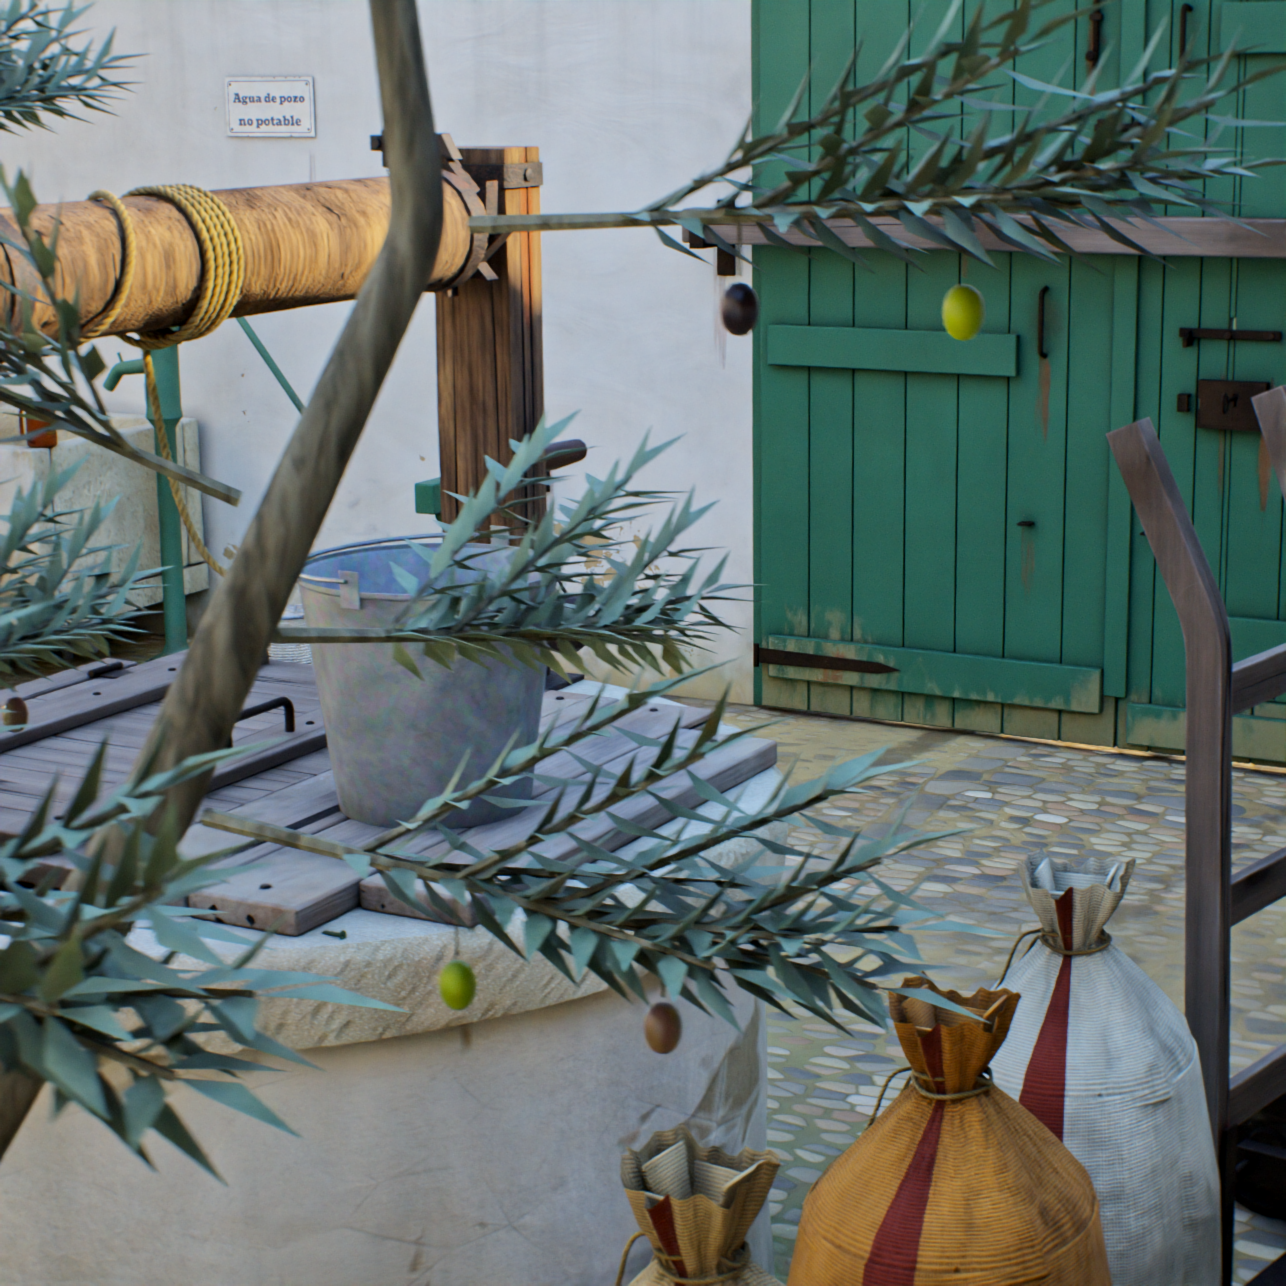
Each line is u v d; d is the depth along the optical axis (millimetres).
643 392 6751
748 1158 2243
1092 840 5577
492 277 3339
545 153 6752
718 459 6681
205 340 7416
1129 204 1006
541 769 3006
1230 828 3274
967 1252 2476
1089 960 2968
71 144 7513
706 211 1095
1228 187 5847
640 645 1389
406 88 1136
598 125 6660
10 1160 2570
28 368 1144
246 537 1175
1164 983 4718
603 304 6758
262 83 7136
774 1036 4488
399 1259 2605
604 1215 2733
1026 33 6005
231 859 2682
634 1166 2208
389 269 1152
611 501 1450
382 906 2598
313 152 7108
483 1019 2574
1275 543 5958
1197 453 6005
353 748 2773
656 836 1066
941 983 4733
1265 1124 3756
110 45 1706
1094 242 5921
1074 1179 2606
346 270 3047
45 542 1585
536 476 3481
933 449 6326
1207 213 5882
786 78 6320
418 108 1140
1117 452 3224
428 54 6865
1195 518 6038
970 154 987
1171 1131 2921
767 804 1082
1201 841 3271
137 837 703
